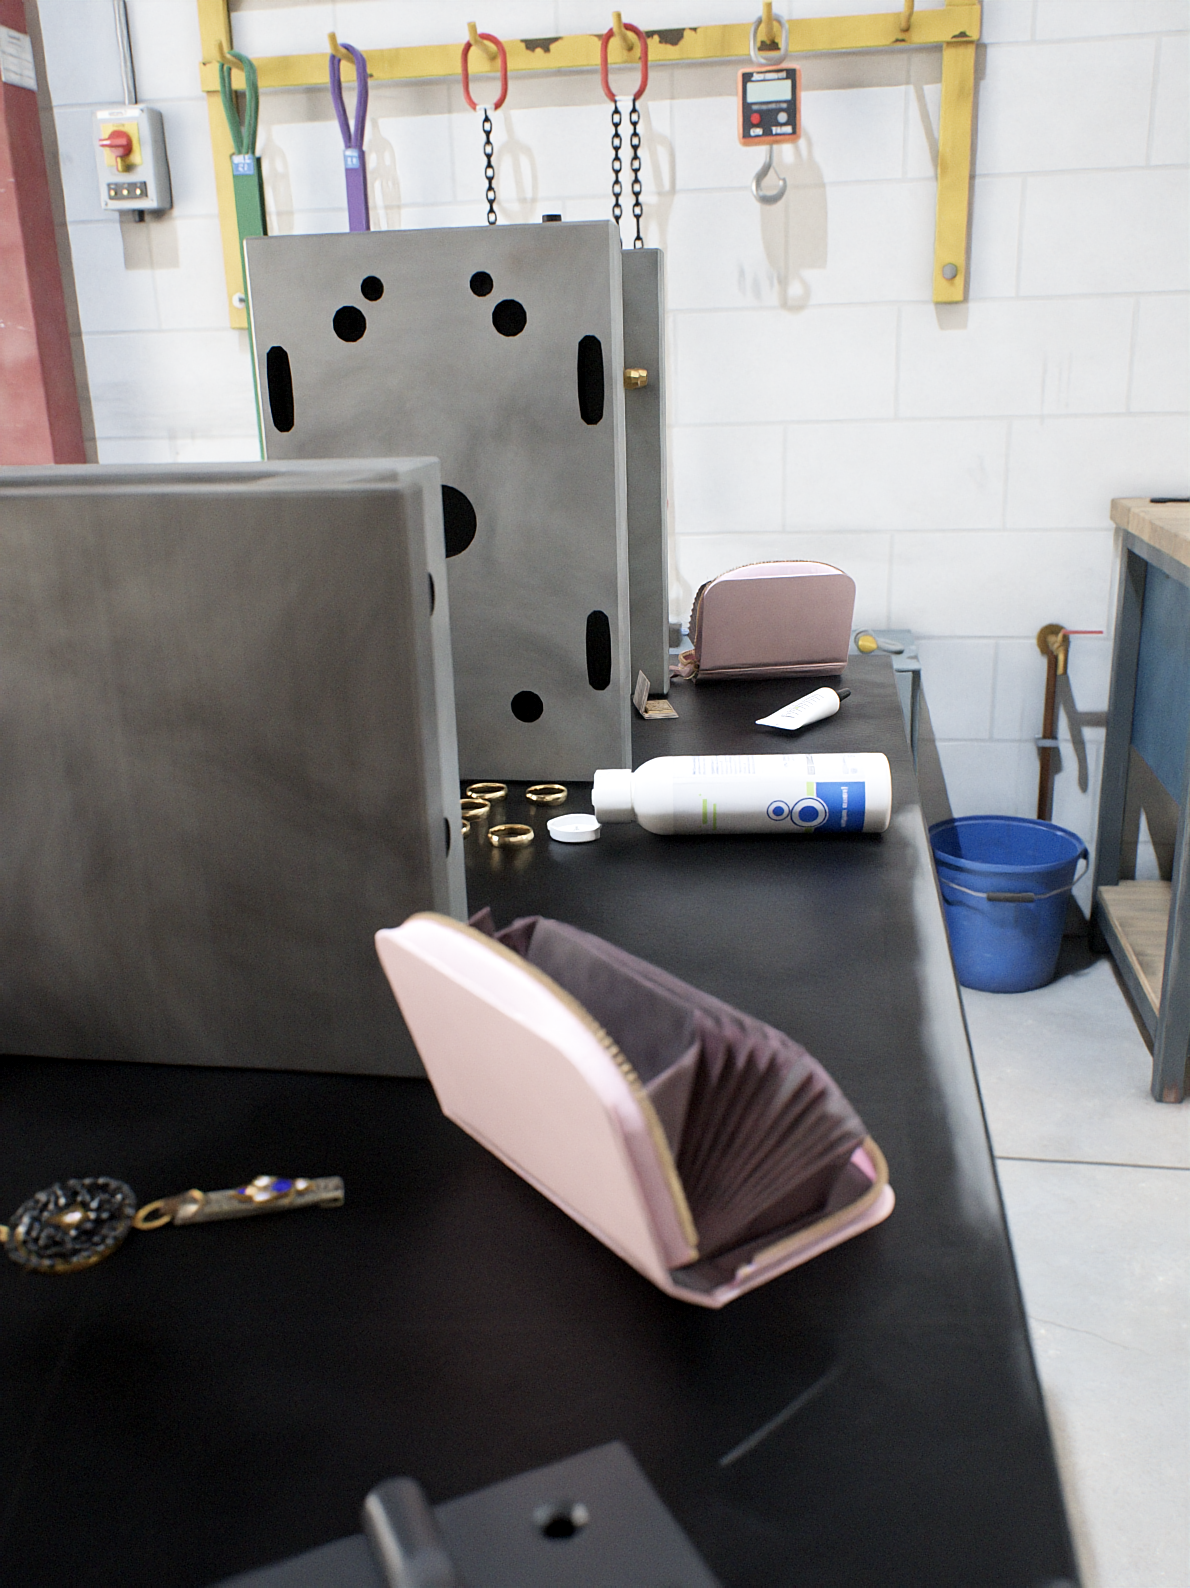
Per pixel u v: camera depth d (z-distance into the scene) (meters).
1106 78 2.309
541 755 0.788
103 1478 0.306
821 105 2.389
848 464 2.564
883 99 2.371
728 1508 0.293
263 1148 0.433
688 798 0.678
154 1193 0.411
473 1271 0.371
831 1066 0.471
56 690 0.448
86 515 0.428
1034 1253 1.813
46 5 2.544
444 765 0.555
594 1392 0.327
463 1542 0.279
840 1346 0.339
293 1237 0.388
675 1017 0.354
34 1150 0.436
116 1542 0.289
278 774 0.444
